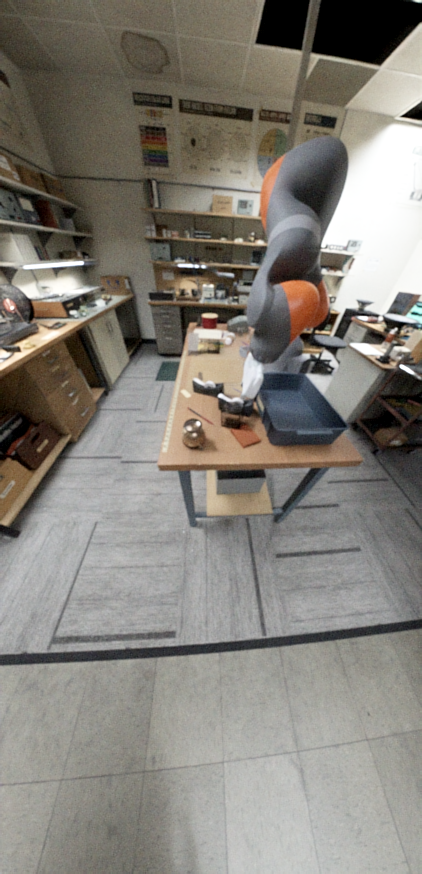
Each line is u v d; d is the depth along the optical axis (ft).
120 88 5.687
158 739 2.207
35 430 4.440
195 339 3.978
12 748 2.091
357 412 6.524
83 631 2.855
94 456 5.358
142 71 5.293
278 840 1.803
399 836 1.830
